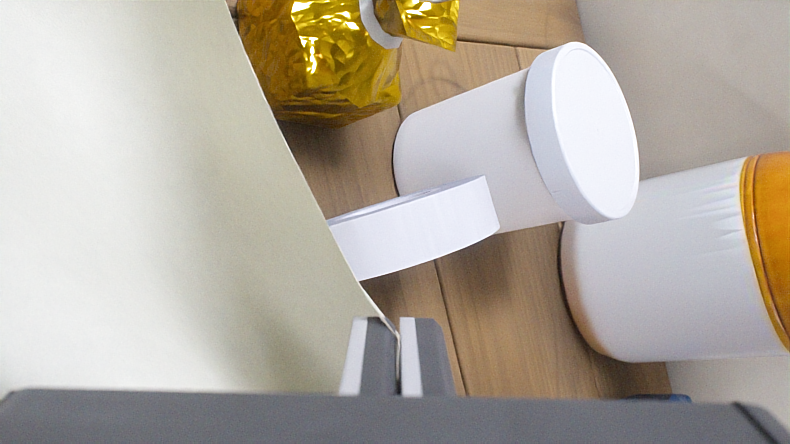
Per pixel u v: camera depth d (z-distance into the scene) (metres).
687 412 0.079
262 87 0.237
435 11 0.230
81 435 0.072
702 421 0.077
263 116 0.160
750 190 0.331
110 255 0.167
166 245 0.200
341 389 0.106
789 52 0.414
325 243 0.190
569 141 0.249
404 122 0.310
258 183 0.203
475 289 0.332
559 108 0.248
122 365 0.143
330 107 0.246
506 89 0.270
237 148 0.200
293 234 0.208
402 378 0.111
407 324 0.139
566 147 0.245
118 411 0.076
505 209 0.276
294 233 0.207
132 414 0.076
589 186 0.254
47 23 0.193
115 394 0.080
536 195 0.263
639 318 0.362
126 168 0.200
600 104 0.277
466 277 0.328
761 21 0.422
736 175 0.344
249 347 0.214
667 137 0.468
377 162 0.296
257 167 0.196
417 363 0.118
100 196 0.183
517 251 0.367
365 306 0.206
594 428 0.075
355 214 0.252
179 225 0.208
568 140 0.249
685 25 0.451
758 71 0.427
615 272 0.365
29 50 0.189
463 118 0.279
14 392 0.080
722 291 0.331
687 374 0.480
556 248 0.400
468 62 0.367
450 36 0.226
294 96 0.231
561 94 0.252
